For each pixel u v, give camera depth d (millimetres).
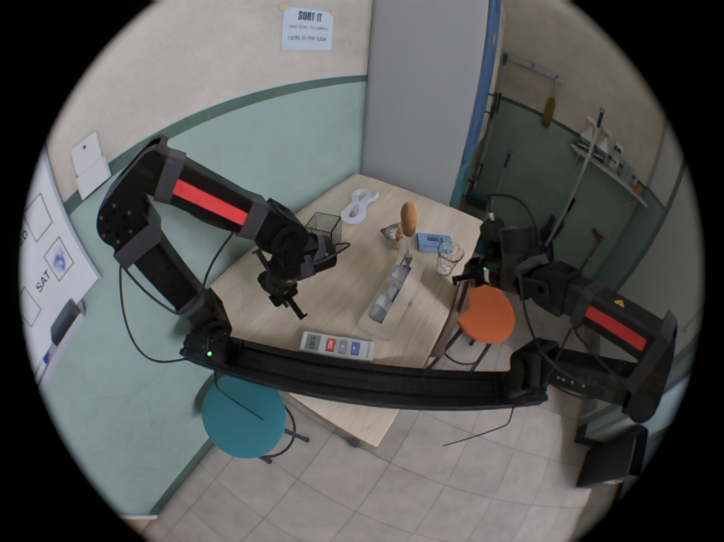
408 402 435
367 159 1069
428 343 565
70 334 202
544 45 754
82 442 202
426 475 891
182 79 291
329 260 448
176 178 205
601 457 616
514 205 1715
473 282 483
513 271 366
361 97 844
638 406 122
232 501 705
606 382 198
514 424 1033
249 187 627
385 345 558
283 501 763
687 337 281
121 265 202
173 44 210
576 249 1565
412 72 705
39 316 137
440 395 446
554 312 294
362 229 816
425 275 702
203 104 375
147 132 295
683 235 406
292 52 474
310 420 1062
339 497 811
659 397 90
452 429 1048
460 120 750
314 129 733
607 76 571
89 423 255
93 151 196
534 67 926
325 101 699
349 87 753
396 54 675
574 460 786
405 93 779
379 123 921
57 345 170
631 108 576
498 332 917
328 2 414
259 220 313
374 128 948
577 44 564
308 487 832
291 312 600
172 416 611
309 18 421
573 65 720
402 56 672
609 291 223
